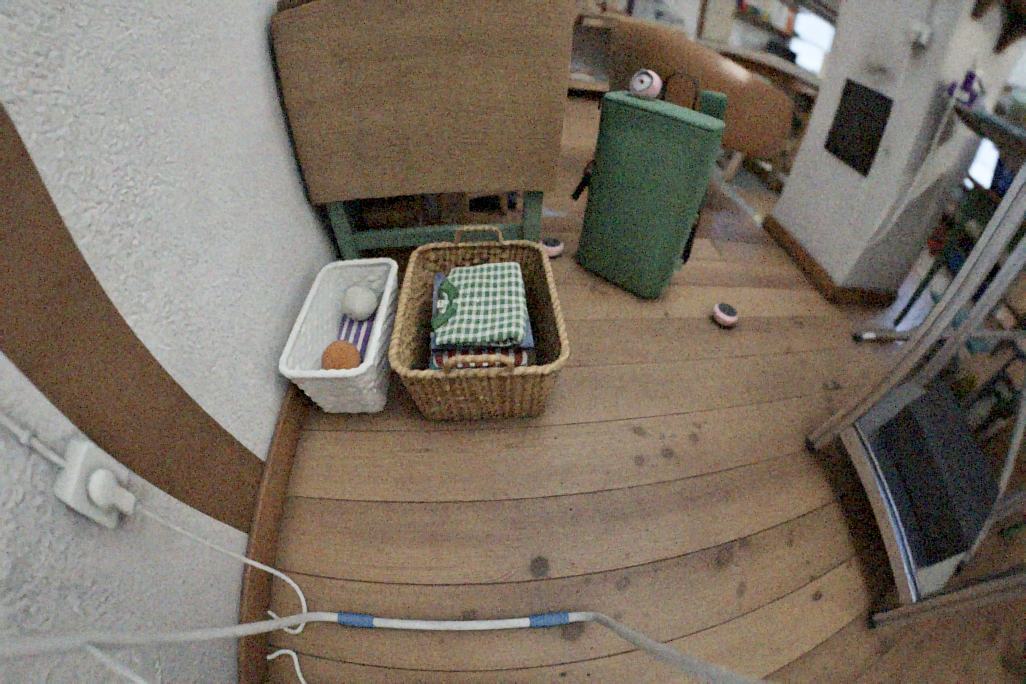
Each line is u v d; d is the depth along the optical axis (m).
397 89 0.533
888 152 0.618
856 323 0.945
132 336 0.249
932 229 0.727
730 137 1.014
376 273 0.766
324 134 0.574
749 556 0.493
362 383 0.578
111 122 0.160
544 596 0.470
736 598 0.444
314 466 0.590
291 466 0.580
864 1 0.412
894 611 0.279
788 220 1.186
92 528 0.144
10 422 0.075
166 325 0.309
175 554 0.257
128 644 0.086
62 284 0.142
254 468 0.477
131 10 0.111
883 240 0.794
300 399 0.645
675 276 1.026
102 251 0.195
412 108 0.566
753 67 1.351
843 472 0.584
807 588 0.429
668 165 0.666
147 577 0.196
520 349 0.637
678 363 0.794
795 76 1.095
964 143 0.418
